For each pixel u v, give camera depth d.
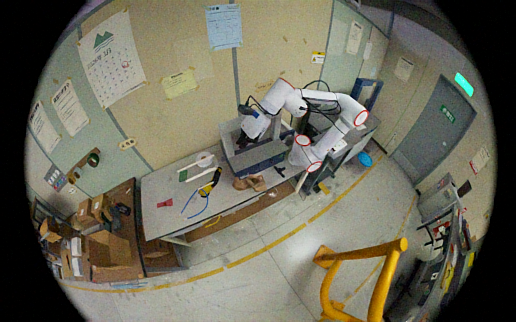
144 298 0.713
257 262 1.216
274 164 1.038
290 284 1.056
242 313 0.841
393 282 0.789
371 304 0.262
